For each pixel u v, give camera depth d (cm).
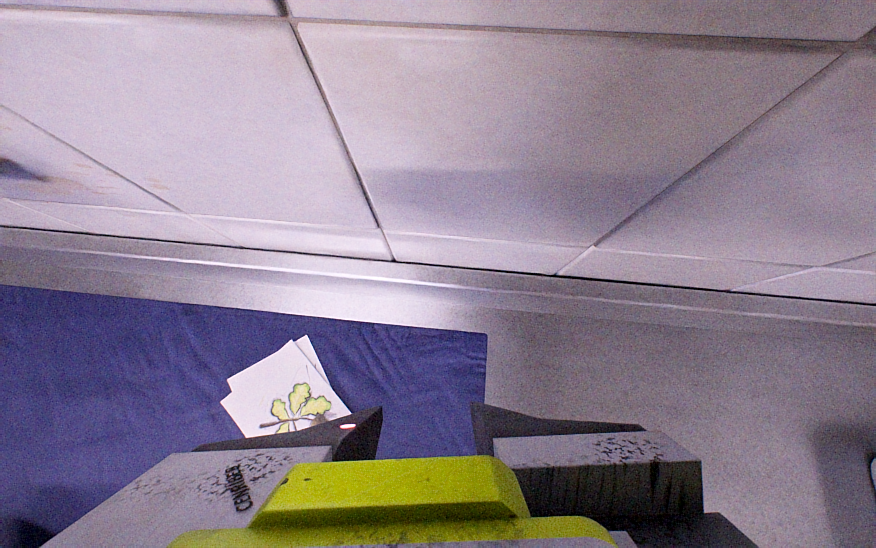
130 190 21.7
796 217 16.4
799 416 34.0
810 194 14.5
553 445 6.9
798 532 31.3
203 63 11.0
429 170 15.8
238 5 9.0
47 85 12.8
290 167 16.9
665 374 35.5
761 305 28.4
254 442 8.3
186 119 14.0
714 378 35.3
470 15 8.6
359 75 10.8
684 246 21.2
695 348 36.2
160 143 15.9
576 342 36.7
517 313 37.8
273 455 7.1
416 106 11.9
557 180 15.5
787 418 34.0
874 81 9.2
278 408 35.5
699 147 12.4
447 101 11.5
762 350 35.9
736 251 21.1
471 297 33.2
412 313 38.2
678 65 9.3
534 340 37.0
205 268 33.0
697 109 10.7
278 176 17.9
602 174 14.6
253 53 10.4
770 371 35.3
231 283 40.0
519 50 9.4
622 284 29.3
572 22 8.5
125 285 40.3
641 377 35.5
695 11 8.0
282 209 22.2
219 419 35.7
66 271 41.1
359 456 9.6
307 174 17.4
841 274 23.0
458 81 10.6
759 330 34.2
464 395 35.5
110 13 9.9
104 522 5.4
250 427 35.1
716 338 36.4
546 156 13.8
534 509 6.2
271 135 14.4
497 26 8.9
